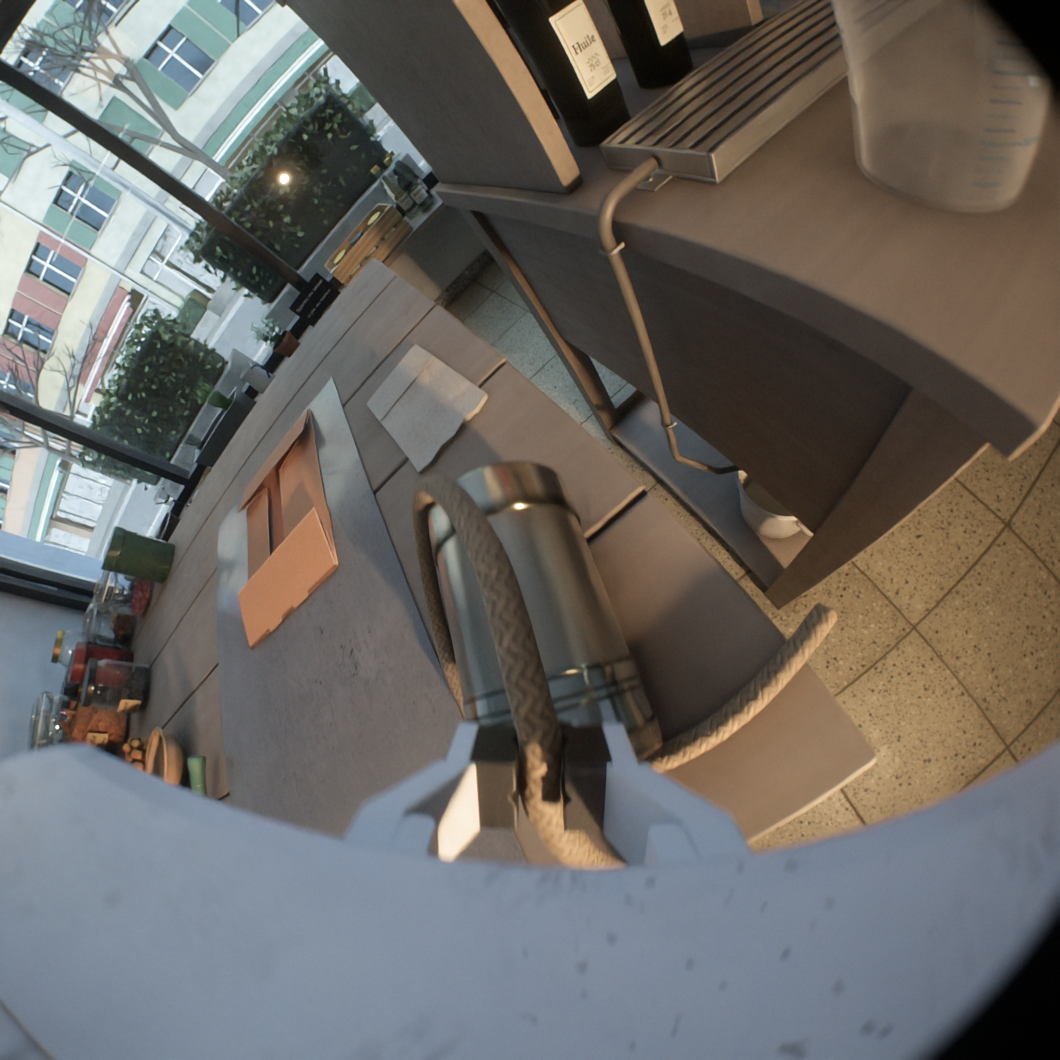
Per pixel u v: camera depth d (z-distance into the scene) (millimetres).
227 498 534
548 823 69
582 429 201
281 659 298
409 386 315
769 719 106
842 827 404
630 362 467
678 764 115
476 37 157
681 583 144
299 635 292
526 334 1352
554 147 223
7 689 1378
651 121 196
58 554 2037
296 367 543
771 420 271
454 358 296
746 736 109
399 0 156
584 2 257
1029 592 307
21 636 1612
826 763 88
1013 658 301
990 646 339
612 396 1038
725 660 123
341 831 197
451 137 303
